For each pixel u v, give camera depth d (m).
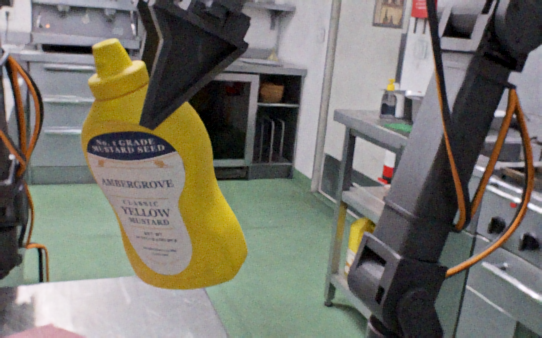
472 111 0.454
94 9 3.696
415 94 2.271
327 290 2.407
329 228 3.374
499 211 1.419
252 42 4.549
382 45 3.261
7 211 0.653
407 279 0.468
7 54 0.557
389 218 0.491
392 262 0.466
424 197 0.461
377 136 1.956
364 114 2.187
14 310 0.585
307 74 4.098
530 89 2.177
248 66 3.908
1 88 0.551
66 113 3.533
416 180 0.471
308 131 4.089
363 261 0.506
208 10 0.288
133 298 0.636
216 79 3.861
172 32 0.324
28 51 3.417
